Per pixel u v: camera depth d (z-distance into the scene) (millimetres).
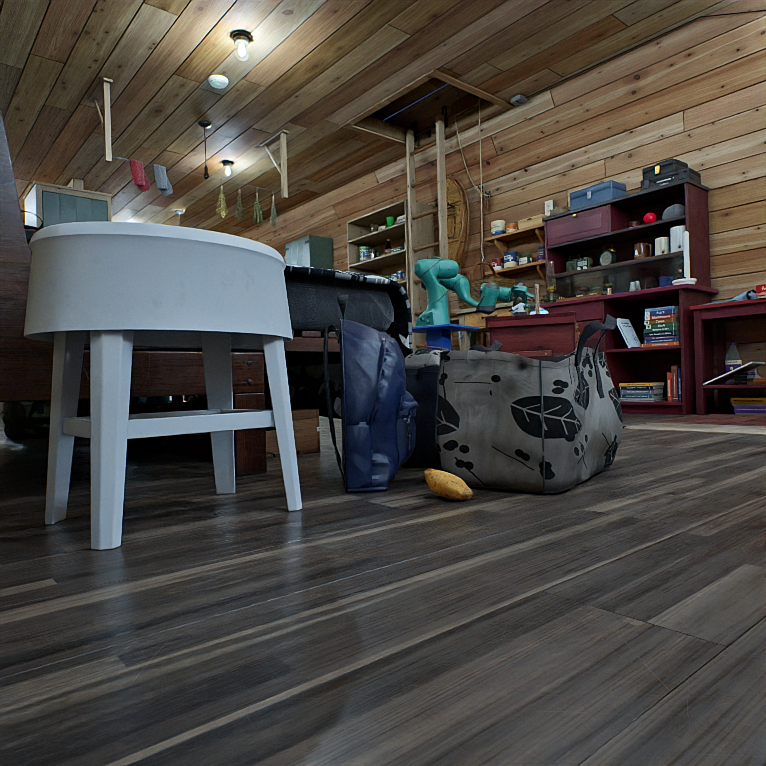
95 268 899
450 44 3683
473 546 836
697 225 3570
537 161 4638
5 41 3518
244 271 1022
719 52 3510
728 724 395
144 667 500
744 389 3549
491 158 4902
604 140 4208
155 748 387
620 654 499
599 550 800
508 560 767
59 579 742
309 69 3930
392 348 1344
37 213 5109
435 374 1568
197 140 5004
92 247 902
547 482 1165
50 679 484
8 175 1217
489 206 5026
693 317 3505
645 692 438
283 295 1135
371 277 1862
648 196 3742
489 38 3631
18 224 1226
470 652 511
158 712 430
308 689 456
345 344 1309
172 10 3274
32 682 480
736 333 3576
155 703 442
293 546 863
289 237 7382
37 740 400
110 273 901
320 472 1586
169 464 1848
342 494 1260
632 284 3864
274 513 1091
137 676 485
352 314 1859
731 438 2123
